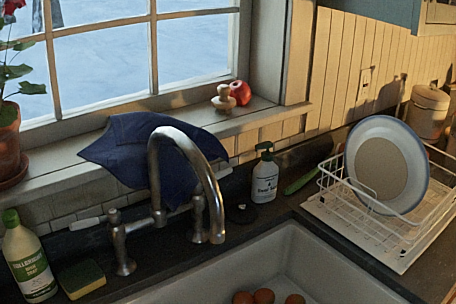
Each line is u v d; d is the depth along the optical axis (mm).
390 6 782
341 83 1169
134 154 774
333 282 922
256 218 973
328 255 916
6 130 599
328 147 1244
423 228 795
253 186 1011
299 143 1151
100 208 810
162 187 829
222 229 585
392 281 772
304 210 1005
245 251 929
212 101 952
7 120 552
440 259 813
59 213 759
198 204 838
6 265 689
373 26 1160
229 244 900
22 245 612
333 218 959
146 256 837
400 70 1396
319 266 954
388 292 775
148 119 826
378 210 921
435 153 1307
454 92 1593
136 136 799
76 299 703
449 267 785
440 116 1308
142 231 896
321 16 987
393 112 1463
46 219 743
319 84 1101
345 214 969
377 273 807
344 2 888
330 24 1026
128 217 852
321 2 949
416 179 806
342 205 1008
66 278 713
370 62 1230
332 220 951
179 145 595
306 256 989
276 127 1075
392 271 793
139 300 769
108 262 810
